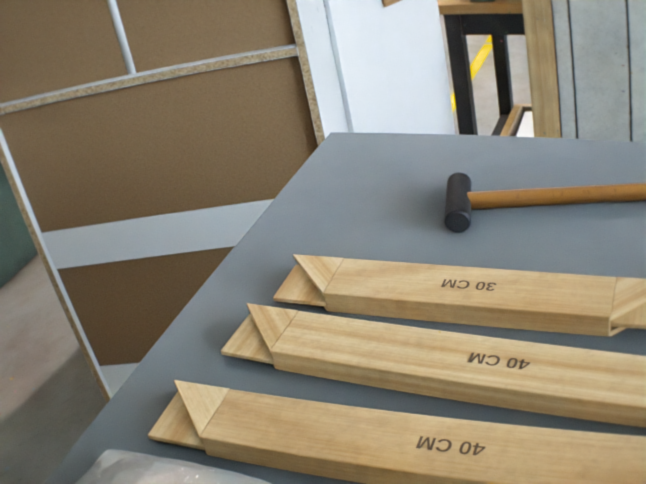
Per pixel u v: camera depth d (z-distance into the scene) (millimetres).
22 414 1971
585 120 1633
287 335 557
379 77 1658
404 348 523
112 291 1553
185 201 1426
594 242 609
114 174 1403
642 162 697
